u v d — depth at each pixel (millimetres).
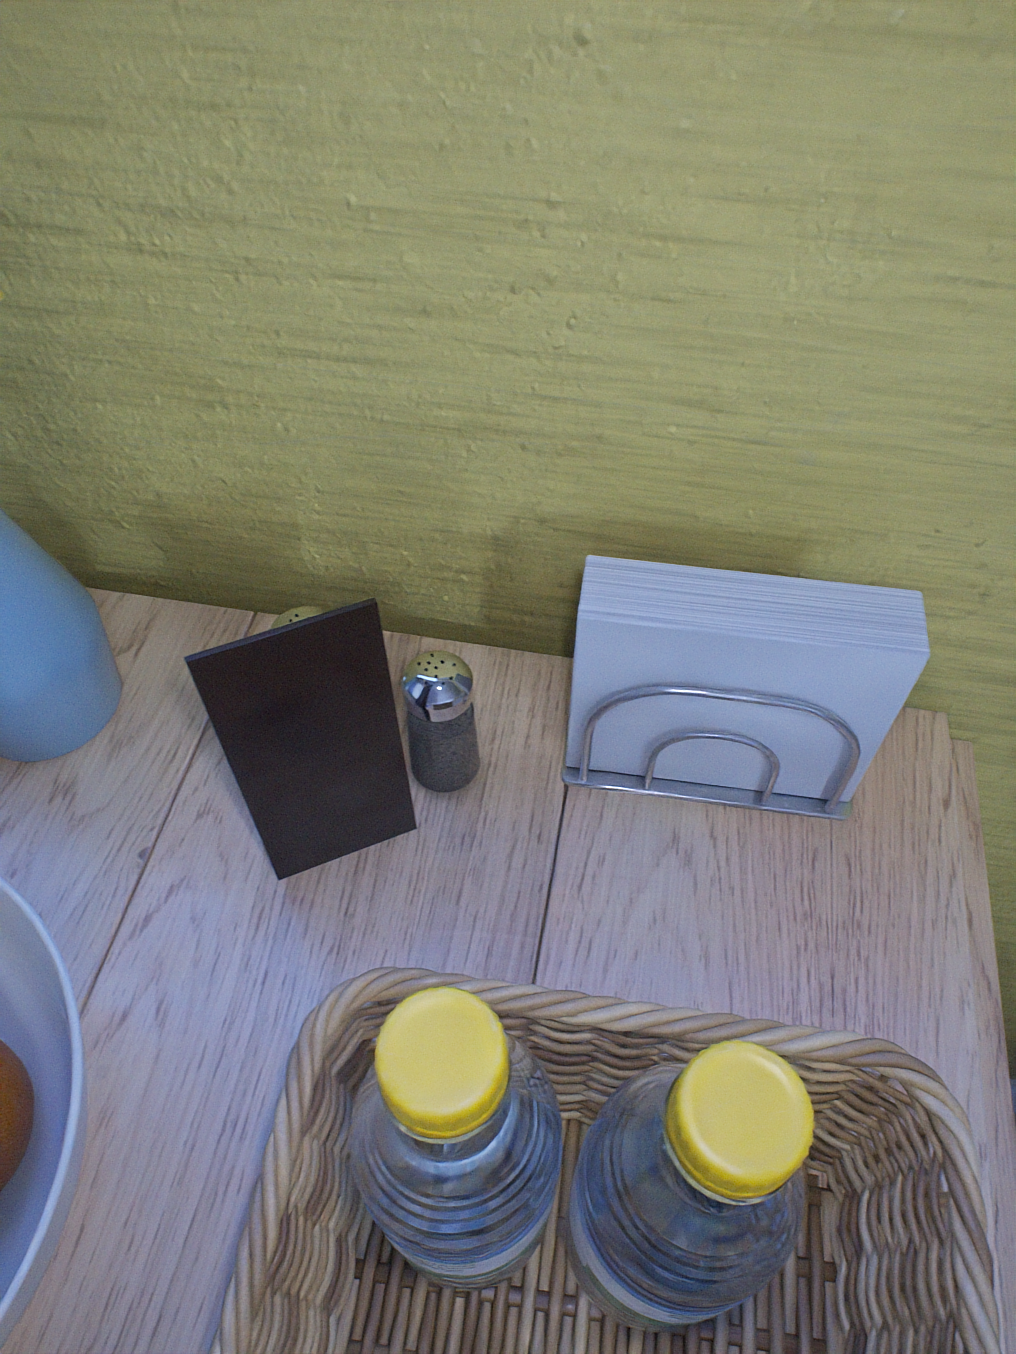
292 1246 324
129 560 626
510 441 492
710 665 437
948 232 373
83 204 431
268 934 473
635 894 485
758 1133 219
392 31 353
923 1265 325
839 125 350
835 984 458
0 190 433
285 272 439
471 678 464
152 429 531
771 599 429
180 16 362
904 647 414
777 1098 223
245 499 561
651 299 417
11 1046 417
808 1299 381
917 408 435
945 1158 320
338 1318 381
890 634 418
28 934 391
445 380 470
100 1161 414
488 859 496
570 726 492
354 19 352
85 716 519
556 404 469
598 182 382
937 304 396
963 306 395
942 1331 312
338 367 475
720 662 434
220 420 517
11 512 610
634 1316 321
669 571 439
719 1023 341
